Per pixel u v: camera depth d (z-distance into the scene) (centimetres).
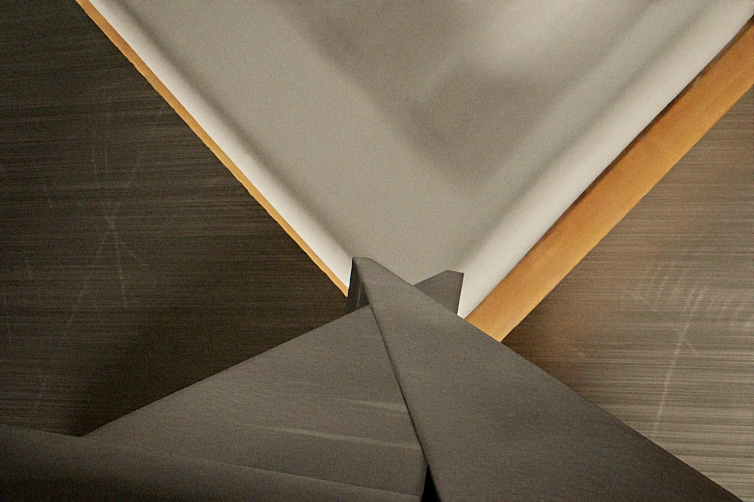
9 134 30.4
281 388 8.3
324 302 28.6
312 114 24.3
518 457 7.9
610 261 26.7
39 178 30.3
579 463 7.9
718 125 25.7
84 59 29.6
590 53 24.0
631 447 8.3
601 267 26.8
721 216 25.9
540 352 27.4
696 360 26.5
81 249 30.2
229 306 29.3
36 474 5.1
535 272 23.4
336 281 24.5
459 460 7.7
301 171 23.3
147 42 23.5
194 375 29.8
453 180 24.9
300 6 25.5
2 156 30.6
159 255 29.7
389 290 11.0
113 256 30.0
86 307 30.4
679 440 26.8
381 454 7.6
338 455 7.5
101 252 30.1
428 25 24.8
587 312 27.0
